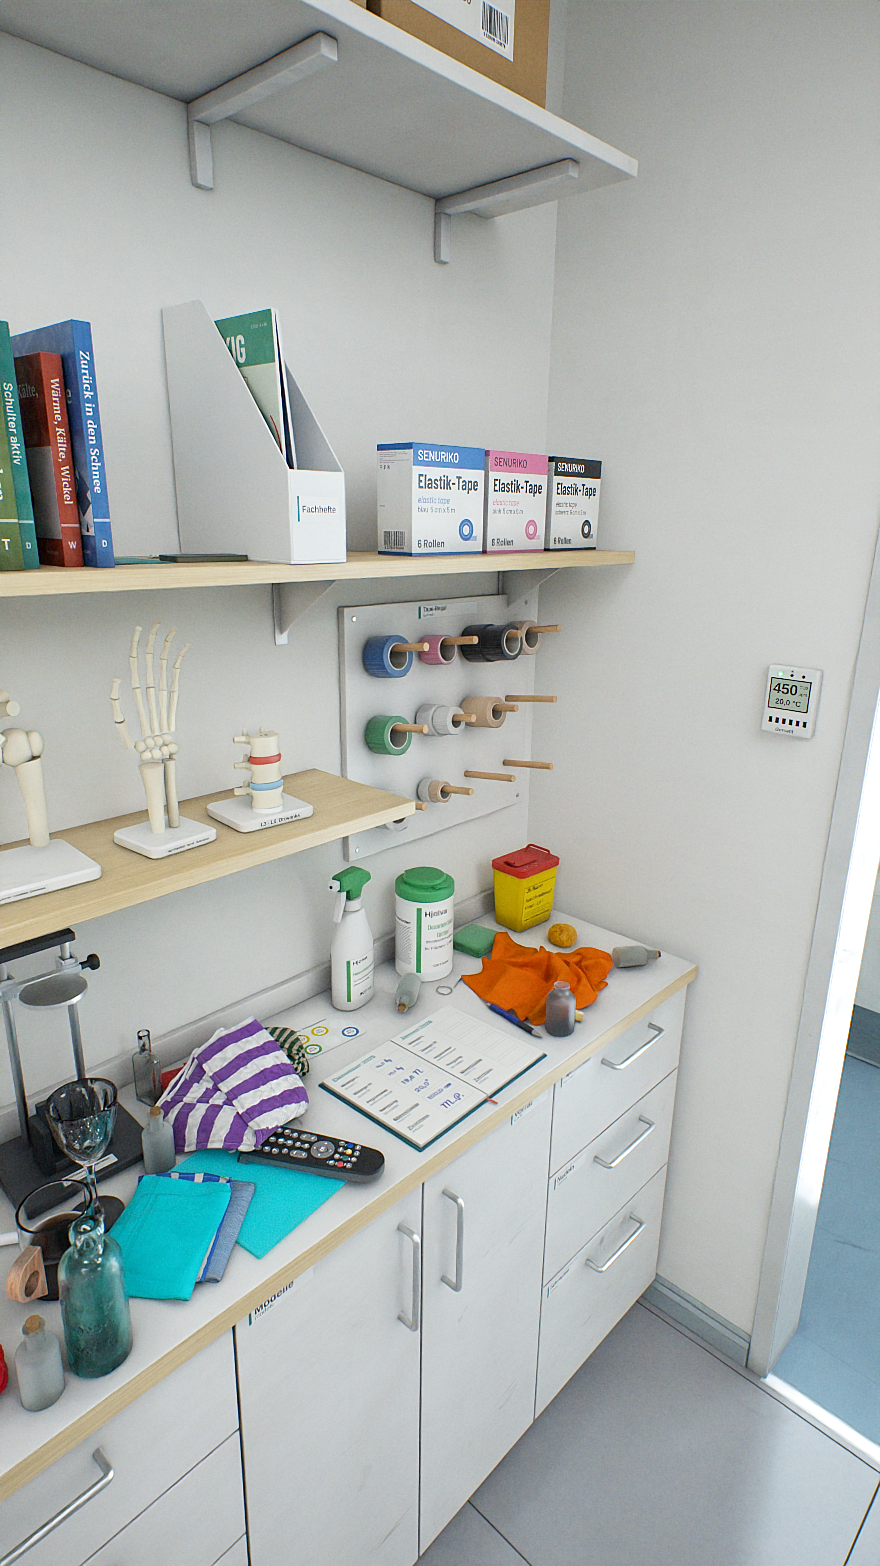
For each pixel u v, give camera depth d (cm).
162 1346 93.0
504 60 110.3
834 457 139.6
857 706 144.1
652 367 157.3
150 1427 94.6
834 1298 205.5
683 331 152.1
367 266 135.8
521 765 182.0
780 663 152.4
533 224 160.1
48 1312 96.7
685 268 149.6
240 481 110.2
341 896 149.1
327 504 108.9
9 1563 80.6
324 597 143.6
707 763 166.0
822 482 141.6
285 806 125.0
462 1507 161.4
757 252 141.2
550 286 167.0
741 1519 160.5
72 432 91.6
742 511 151.4
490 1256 140.6
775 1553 155.6
